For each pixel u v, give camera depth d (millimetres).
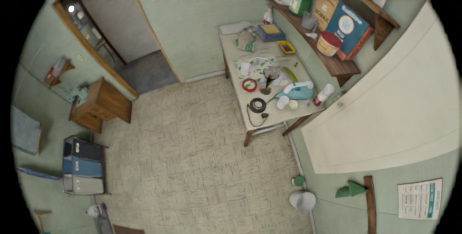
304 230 1223
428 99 107
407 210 177
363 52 431
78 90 883
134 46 1968
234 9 1079
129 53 2051
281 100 887
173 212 1334
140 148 1619
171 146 1637
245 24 1143
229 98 1870
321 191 1064
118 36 1586
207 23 1170
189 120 1763
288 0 661
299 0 531
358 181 600
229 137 1679
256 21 1266
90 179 1047
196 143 1653
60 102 905
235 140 1665
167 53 1370
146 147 1628
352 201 636
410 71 159
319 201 1100
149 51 2244
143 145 1636
